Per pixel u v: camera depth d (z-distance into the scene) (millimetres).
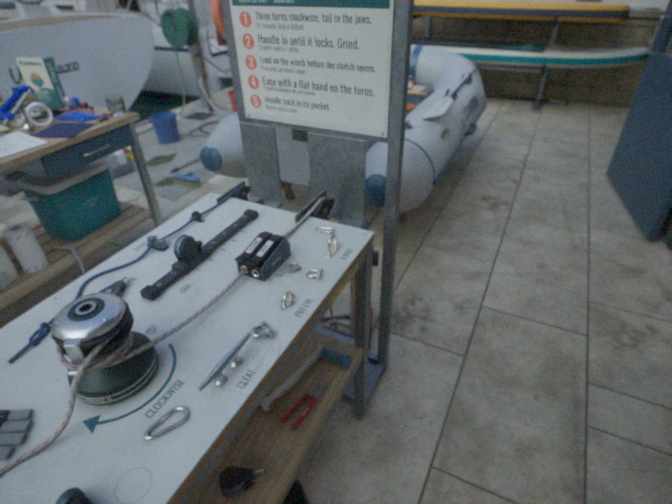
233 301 984
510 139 4103
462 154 3822
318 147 1379
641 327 2024
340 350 1436
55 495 630
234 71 1378
